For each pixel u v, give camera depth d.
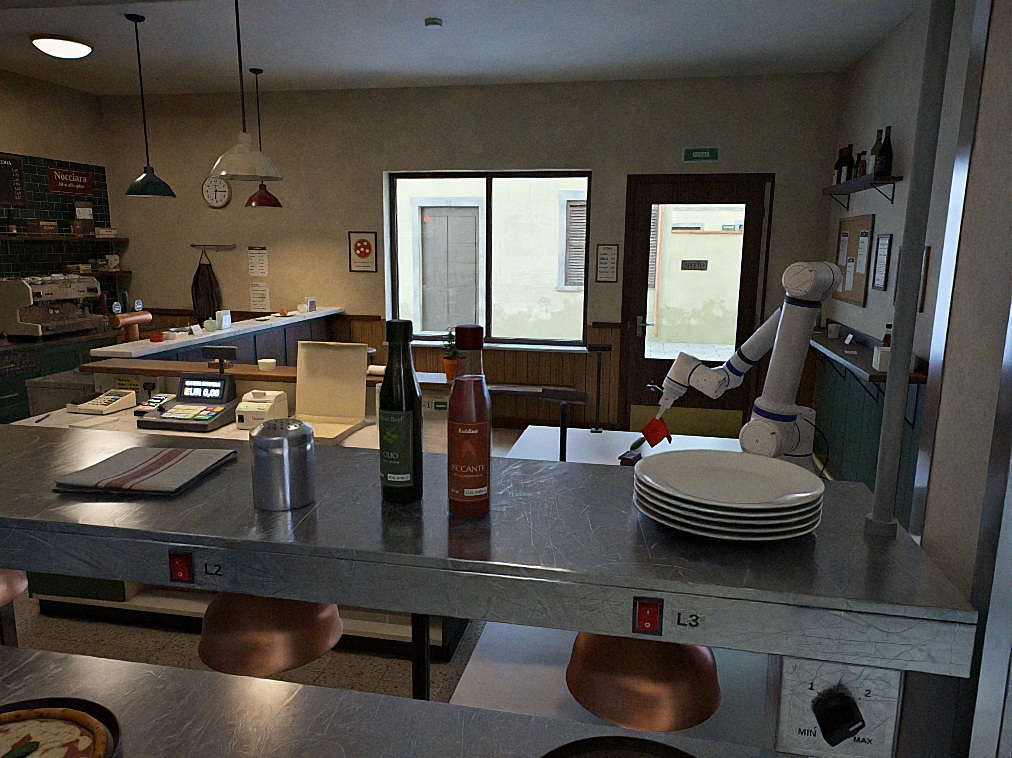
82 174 6.827
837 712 0.642
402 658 3.052
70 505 0.830
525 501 0.854
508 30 4.665
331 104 6.576
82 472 0.917
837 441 5.262
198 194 6.994
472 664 2.608
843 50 5.104
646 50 5.122
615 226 6.278
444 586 0.705
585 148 6.209
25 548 0.797
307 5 4.220
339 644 3.119
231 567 0.750
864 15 4.327
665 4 4.137
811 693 0.656
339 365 3.221
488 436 0.786
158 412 3.187
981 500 0.681
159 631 3.250
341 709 1.307
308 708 1.309
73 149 6.729
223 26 4.663
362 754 1.194
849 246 5.261
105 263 6.976
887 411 0.750
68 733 1.226
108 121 7.039
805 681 0.655
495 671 2.567
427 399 3.304
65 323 5.974
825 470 4.865
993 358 0.670
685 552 0.718
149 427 3.115
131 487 0.864
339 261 6.836
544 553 0.712
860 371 3.846
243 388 3.507
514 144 6.320
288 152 6.739
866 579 0.666
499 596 0.695
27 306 5.749
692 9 4.223
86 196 6.886
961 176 0.755
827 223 5.943
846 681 0.648
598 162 6.209
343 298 6.896
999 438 0.648
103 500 0.846
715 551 0.721
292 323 6.170
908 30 4.293
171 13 4.414
